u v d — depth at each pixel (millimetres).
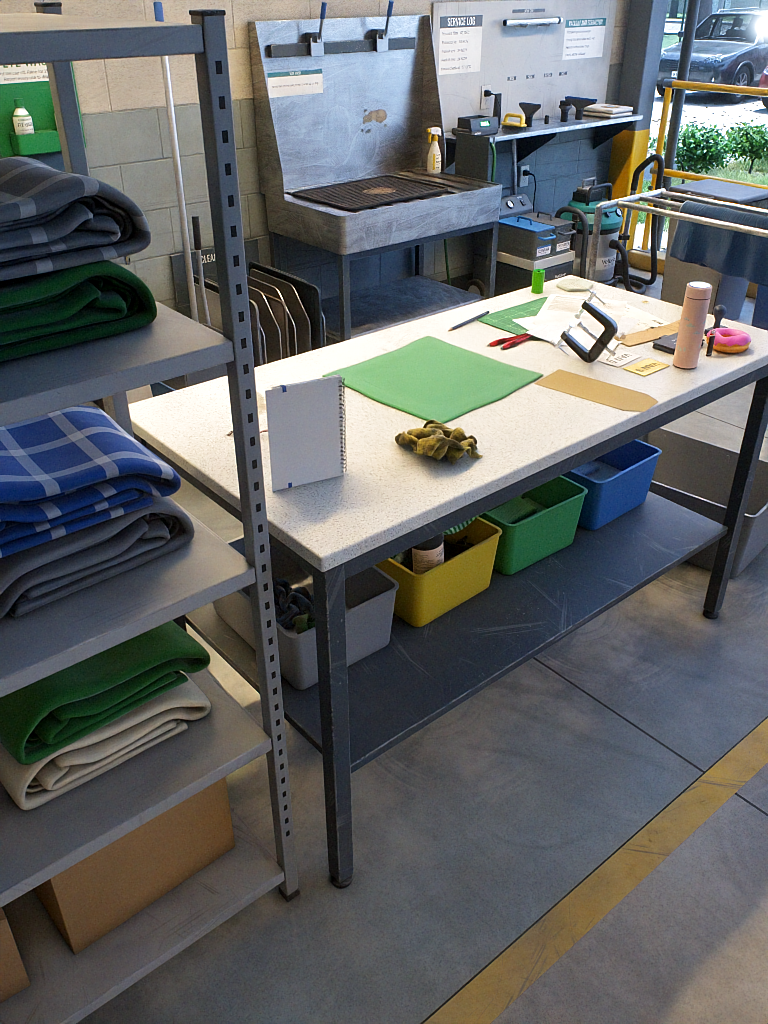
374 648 2022
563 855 1943
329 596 1466
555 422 1804
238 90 3828
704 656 2507
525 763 2170
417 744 2224
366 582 2071
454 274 5134
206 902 1736
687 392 1940
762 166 11982
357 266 4644
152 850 1673
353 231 3762
